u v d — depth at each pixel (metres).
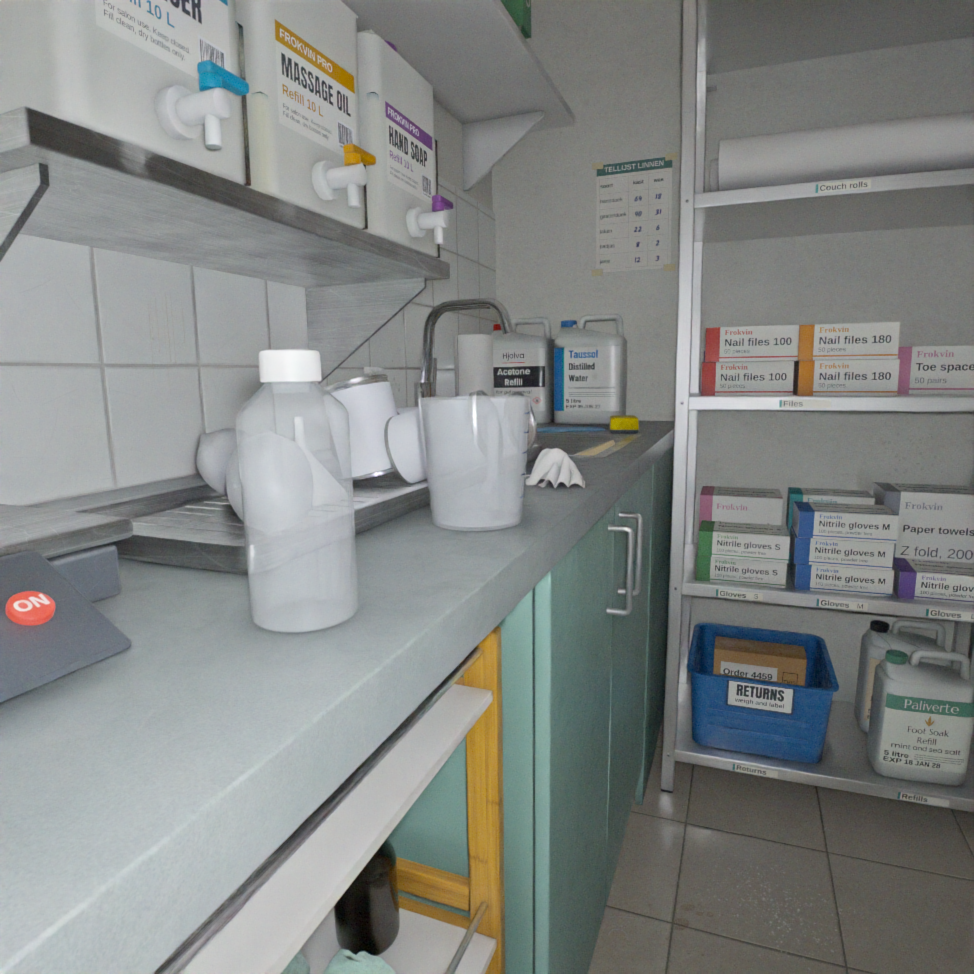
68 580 0.320
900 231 1.523
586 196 1.786
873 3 1.280
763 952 1.101
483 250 1.816
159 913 0.168
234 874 0.195
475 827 0.662
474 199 1.739
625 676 1.160
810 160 1.247
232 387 0.936
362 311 1.046
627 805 1.285
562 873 0.757
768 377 1.358
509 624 0.662
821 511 1.363
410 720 0.491
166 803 0.184
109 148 0.457
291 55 0.637
